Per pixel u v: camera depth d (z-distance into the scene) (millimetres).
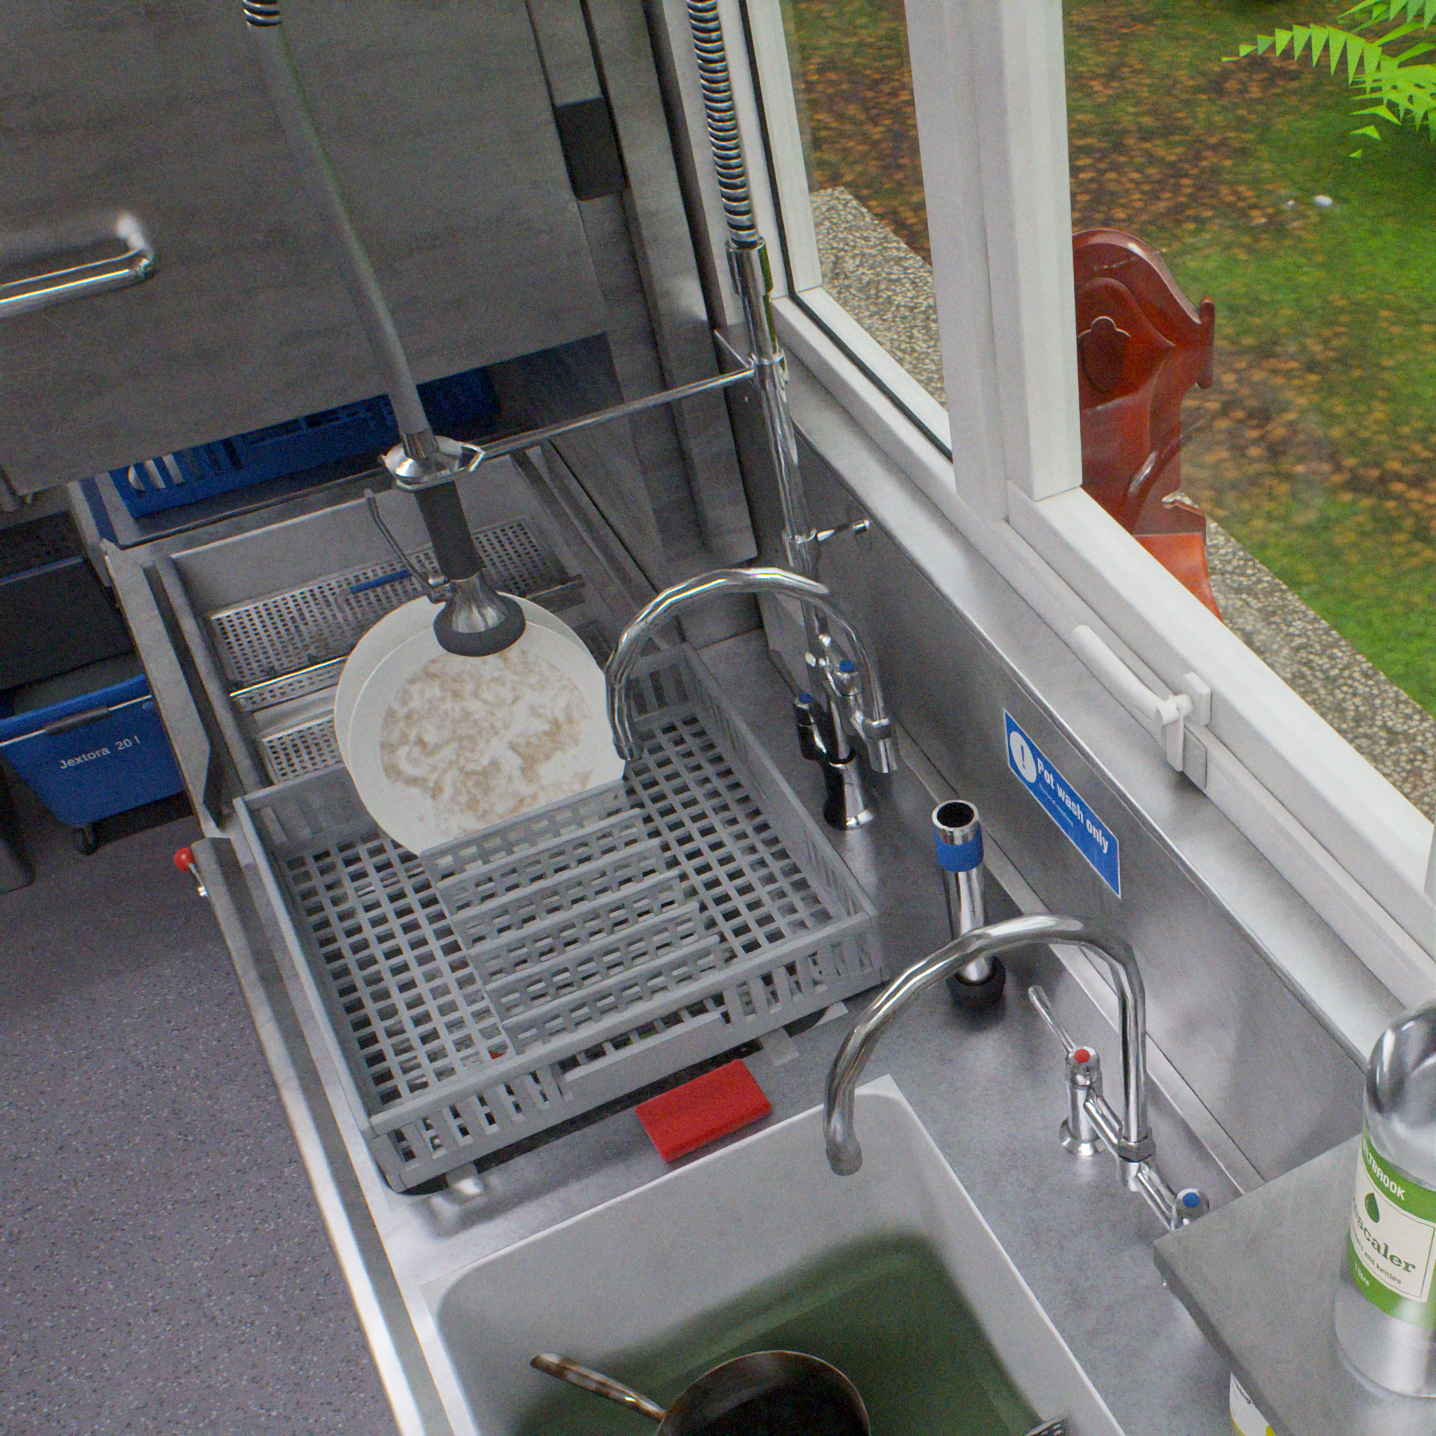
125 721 3028
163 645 2076
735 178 1391
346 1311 2544
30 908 3092
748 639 2136
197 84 1452
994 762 1619
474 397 2440
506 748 1795
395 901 1996
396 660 1701
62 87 1406
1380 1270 755
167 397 1595
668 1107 1633
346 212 1260
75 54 1396
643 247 1725
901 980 1204
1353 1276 785
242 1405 2445
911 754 1802
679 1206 1634
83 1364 2490
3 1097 2811
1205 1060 1454
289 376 1639
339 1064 1562
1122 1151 1498
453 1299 1535
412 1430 1422
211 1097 2808
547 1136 1885
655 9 1603
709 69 1328
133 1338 2517
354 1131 1637
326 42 1481
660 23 1606
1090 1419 1495
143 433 1604
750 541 2005
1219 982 1358
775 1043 1701
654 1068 1657
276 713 2190
